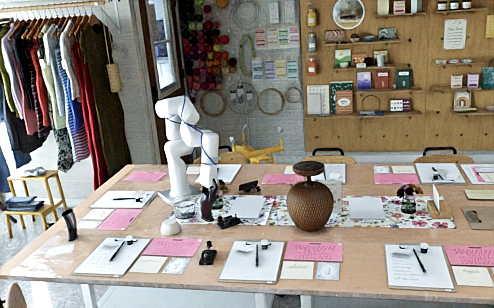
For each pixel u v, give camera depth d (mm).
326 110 4995
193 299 2670
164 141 4643
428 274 1859
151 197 2793
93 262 2137
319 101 4976
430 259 1957
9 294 1915
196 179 3007
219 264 2053
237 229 2344
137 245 2255
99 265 2109
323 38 4806
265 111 5206
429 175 2786
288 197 2247
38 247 2323
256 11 4818
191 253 2155
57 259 2199
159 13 6302
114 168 3999
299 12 4822
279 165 3150
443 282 1803
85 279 2025
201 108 5309
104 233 2411
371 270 1925
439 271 1873
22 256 2251
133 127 4271
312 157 3208
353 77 4875
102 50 3834
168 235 2339
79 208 2731
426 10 4542
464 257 1960
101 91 3816
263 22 4921
